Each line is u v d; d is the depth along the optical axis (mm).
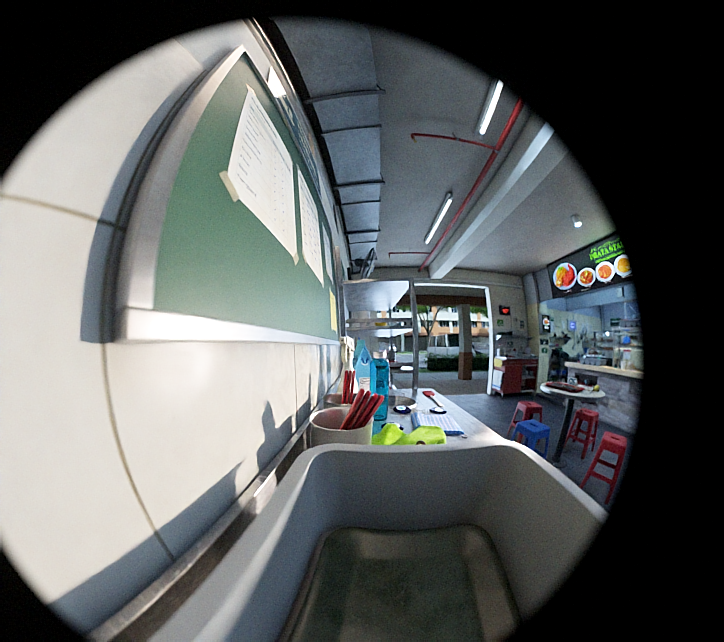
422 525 160
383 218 1973
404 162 1002
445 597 60
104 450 66
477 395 3174
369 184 1221
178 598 58
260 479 206
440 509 155
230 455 173
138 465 84
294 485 143
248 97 114
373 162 966
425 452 168
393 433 450
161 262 89
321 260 556
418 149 805
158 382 106
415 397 801
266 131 182
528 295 2304
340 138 773
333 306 759
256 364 227
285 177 269
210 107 74
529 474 85
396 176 1207
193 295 116
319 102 484
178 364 123
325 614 75
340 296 1097
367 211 1661
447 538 122
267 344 254
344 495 196
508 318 2710
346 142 804
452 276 3135
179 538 96
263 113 161
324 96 429
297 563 118
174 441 114
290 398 332
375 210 1623
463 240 1729
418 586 84
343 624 65
